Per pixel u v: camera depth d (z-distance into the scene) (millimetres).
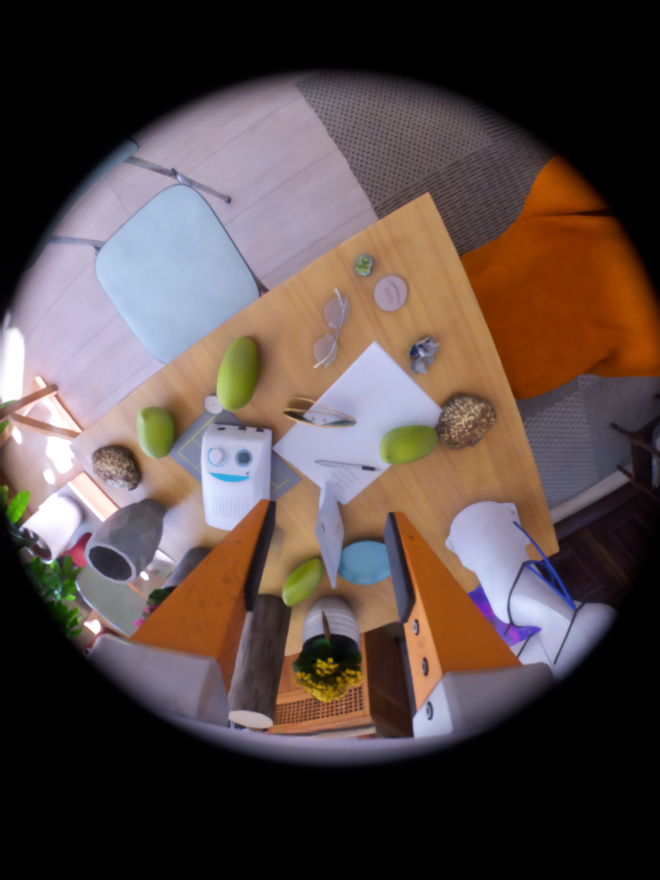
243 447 540
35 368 1305
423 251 476
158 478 647
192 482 650
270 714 540
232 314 799
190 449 614
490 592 521
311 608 810
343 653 644
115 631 1482
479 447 614
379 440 607
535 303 758
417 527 695
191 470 634
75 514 1393
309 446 614
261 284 783
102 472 593
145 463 633
